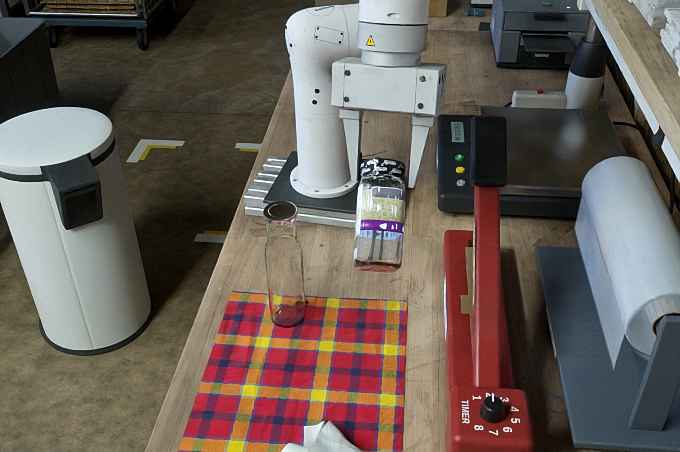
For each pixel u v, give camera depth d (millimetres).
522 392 843
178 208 2953
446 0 2619
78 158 1927
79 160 1922
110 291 2195
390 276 1173
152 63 4161
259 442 910
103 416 2090
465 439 792
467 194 1276
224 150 3335
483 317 895
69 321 2208
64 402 2134
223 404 960
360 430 923
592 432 896
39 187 1928
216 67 4104
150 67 4115
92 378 2209
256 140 3409
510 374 930
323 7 1146
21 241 2066
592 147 1359
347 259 1210
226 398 968
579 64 1542
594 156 1332
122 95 3822
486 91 1727
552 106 1611
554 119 1452
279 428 927
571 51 1684
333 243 1246
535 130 1416
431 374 1000
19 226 2027
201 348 1046
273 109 3669
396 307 1111
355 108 820
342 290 1146
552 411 946
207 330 1076
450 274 1094
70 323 2213
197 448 904
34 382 2199
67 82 3963
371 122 1606
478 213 948
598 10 885
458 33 2033
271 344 1049
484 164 958
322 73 1154
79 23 4169
